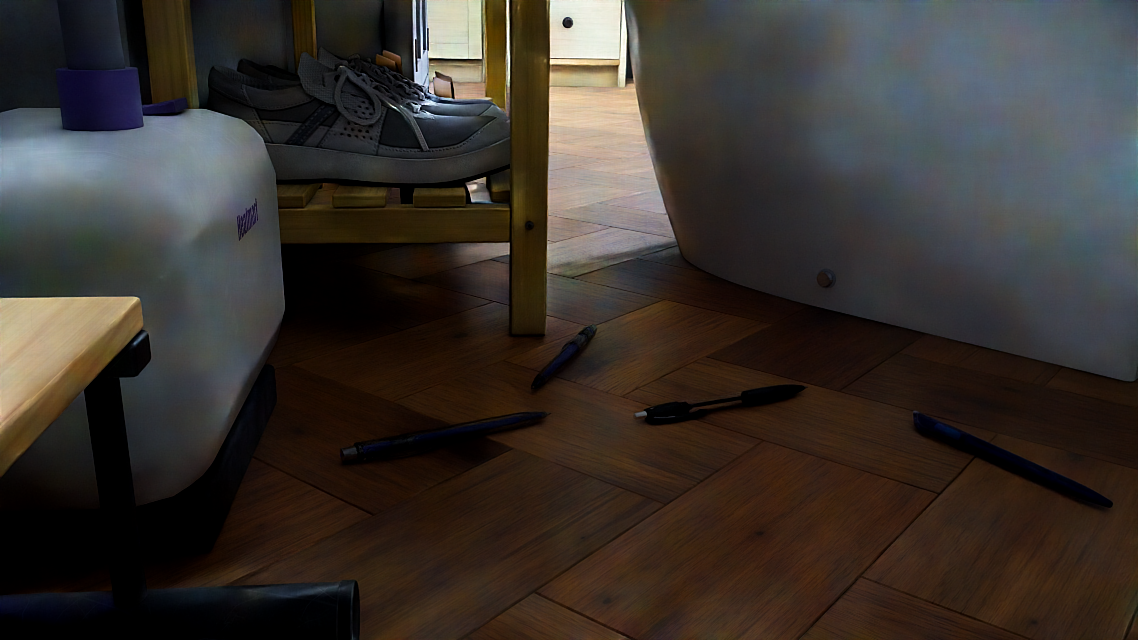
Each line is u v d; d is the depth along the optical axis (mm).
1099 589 483
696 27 980
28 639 346
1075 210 758
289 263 1050
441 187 821
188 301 444
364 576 482
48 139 473
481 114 939
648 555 506
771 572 493
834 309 921
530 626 446
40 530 516
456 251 1115
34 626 348
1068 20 734
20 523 522
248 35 1158
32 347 282
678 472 597
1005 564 504
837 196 895
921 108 824
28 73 728
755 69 931
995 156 791
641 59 1083
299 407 680
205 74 956
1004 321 814
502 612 457
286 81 904
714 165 997
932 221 838
